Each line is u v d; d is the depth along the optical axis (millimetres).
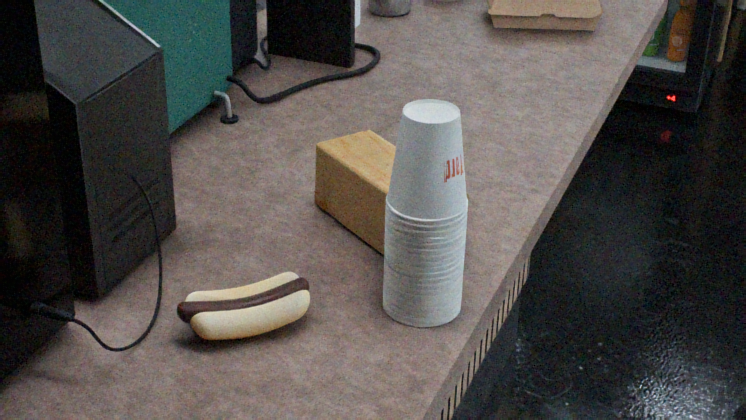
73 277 1301
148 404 1156
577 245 3171
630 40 2056
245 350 1237
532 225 1481
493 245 1436
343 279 1362
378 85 1858
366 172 1405
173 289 1336
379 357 1232
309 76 1884
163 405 1155
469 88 1856
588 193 3431
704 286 3006
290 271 1374
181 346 1241
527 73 1915
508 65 1943
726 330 2836
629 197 3415
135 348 1236
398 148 1208
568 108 1797
